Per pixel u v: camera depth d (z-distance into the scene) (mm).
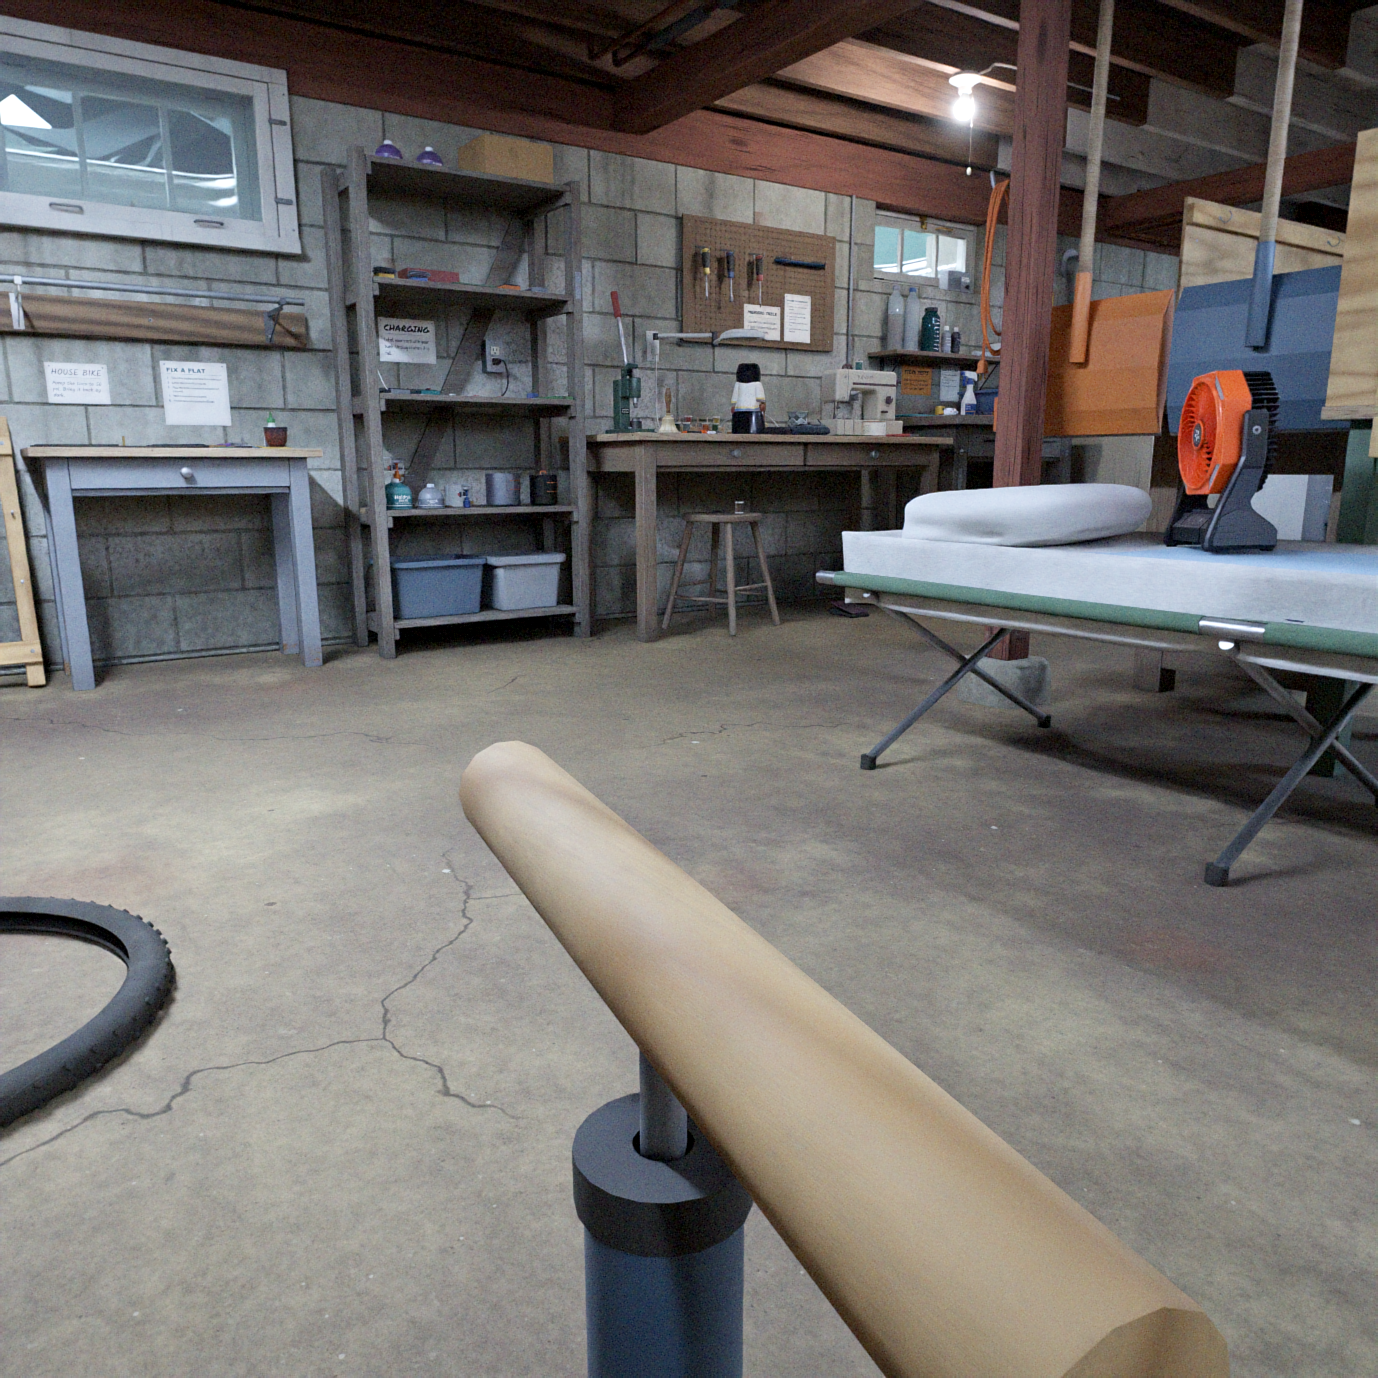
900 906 1598
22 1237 916
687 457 3923
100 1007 1305
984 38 3982
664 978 181
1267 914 1567
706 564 4786
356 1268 880
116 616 3499
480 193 3738
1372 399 2076
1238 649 1629
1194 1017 1276
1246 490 1891
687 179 4394
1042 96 2618
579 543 3981
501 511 3783
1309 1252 896
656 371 4424
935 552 2108
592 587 4345
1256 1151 1028
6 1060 1189
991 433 4866
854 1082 142
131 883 1692
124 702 2982
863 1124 135
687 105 3884
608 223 4231
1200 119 4781
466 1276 871
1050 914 1568
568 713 2840
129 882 1696
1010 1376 103
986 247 2796
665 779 2244
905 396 5282
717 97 3800
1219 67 4152
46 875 1725
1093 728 2668
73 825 1965
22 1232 922
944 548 2088
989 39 3997
